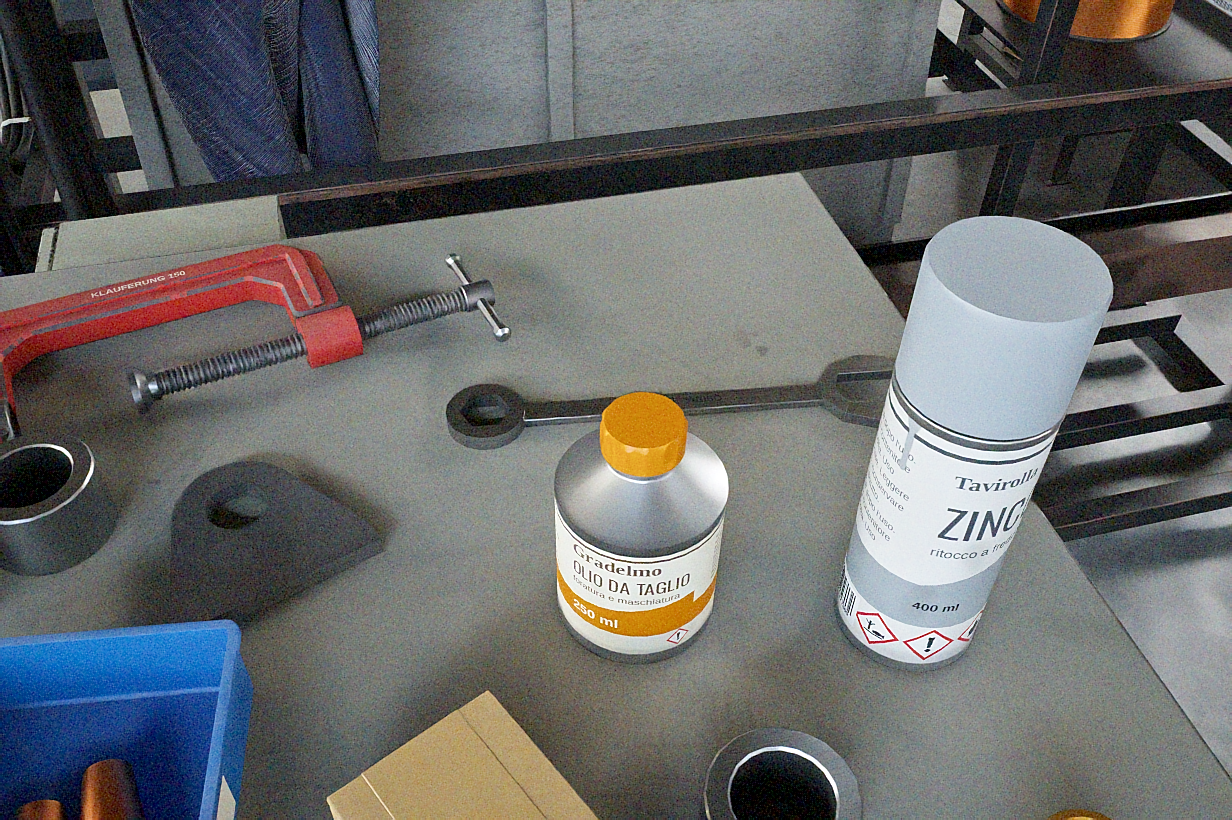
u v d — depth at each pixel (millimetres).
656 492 448
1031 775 464
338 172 1499
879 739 475
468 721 411
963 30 3416
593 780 459
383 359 648
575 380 638
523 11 1688
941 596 460
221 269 667
